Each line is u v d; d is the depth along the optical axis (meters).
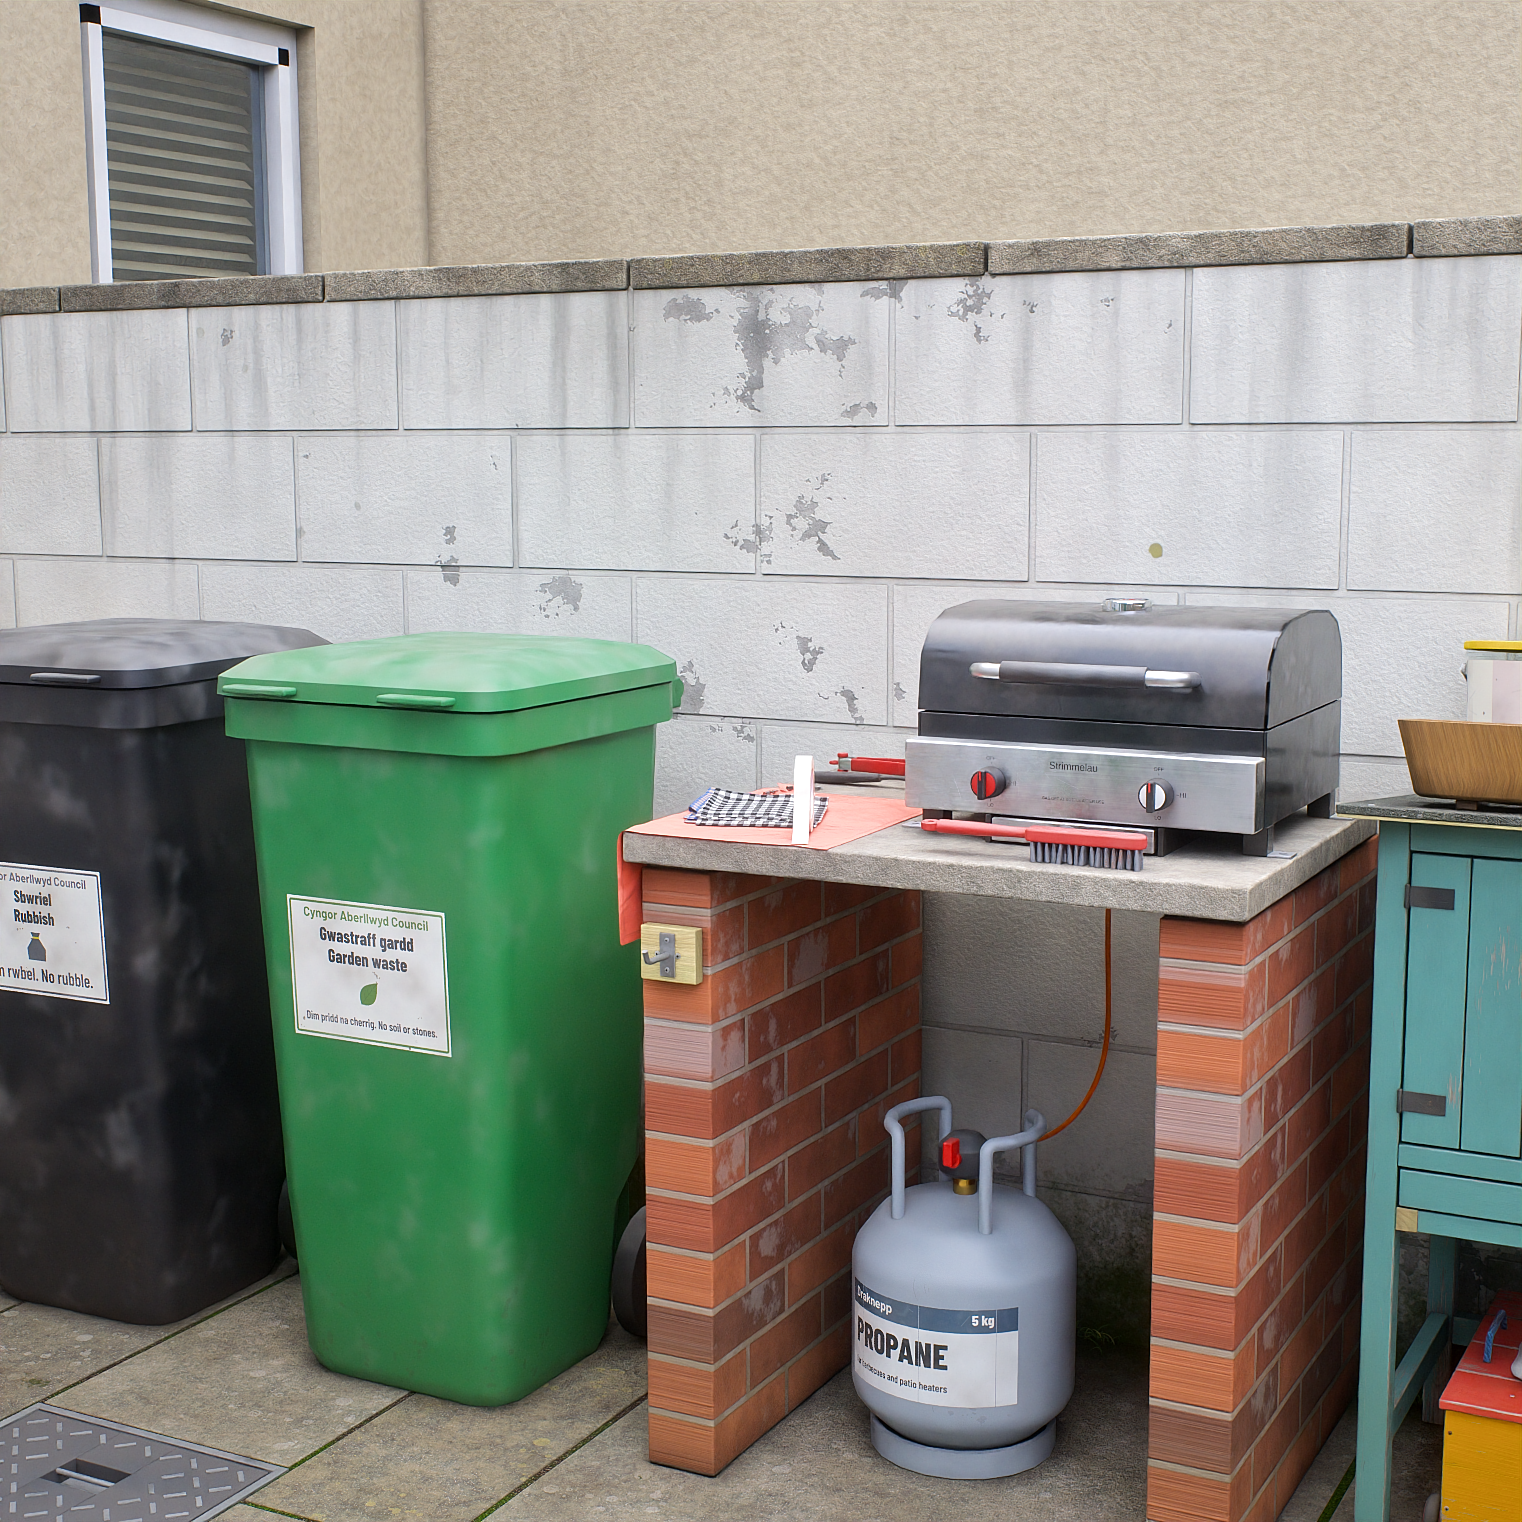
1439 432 2.972
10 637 3.361
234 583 3.964
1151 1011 3.265
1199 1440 2.594
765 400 3.430
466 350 3.671
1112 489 3.191
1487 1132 2.585
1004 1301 2.856
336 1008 3.111
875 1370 2.930
